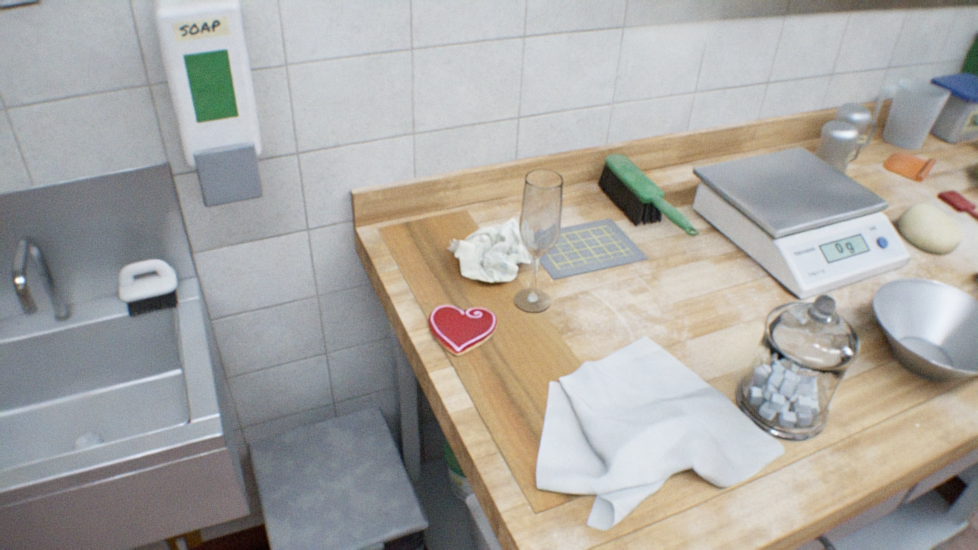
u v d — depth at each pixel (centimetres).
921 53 160.6
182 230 109.3
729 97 142.9
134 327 108.5
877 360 99.0
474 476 83.9
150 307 107.7
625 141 136.9
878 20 147.8
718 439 86.1
